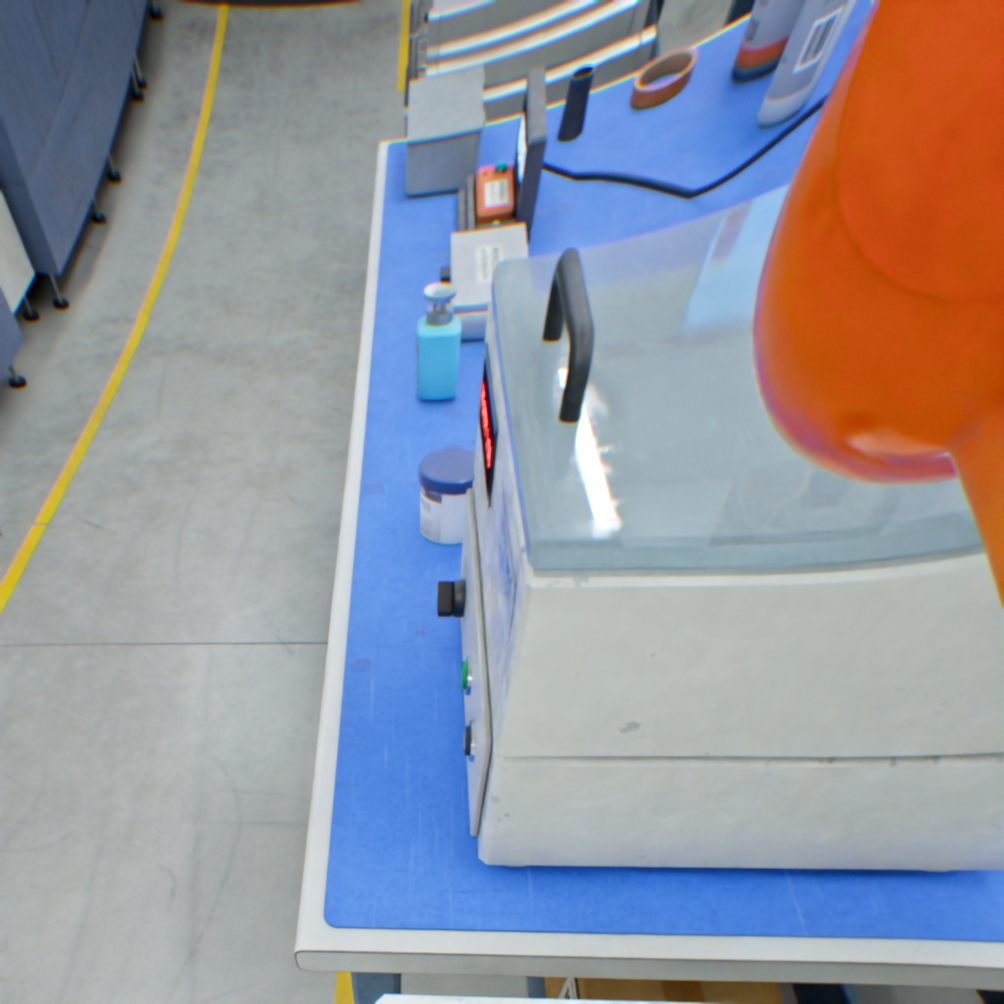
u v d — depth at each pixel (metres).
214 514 2.436
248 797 1.721
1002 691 0.380
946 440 0.051
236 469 2.601
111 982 1.459
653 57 3.379
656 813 0.470
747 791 0.448
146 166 4.344
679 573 0.335
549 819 0.481
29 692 1.971
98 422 2.863
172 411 2.890
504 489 0.421
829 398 0.052
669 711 0.398
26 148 3.245
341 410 2.822
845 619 0.345
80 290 3.578
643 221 1.245
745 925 0.509
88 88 3.918
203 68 4.968
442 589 0.627
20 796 1.757
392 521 0.822
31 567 2.313
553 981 1.177
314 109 4.677
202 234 3.920
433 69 1.709
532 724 0.411
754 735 0.409
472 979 1.423
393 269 1.253
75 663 2.031
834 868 0.511
